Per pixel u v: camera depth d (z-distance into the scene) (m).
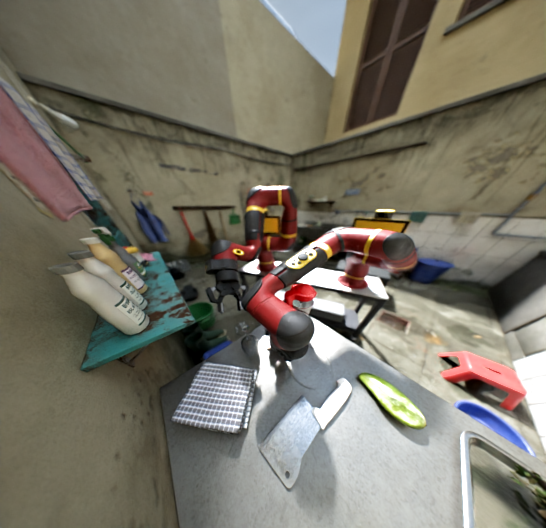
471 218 1.737
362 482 0.273
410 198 2.065
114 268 0.400
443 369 1.011
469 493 0.253
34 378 0.195
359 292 0.881
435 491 0.264
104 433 0.236
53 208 0.142
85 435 0.211
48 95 1.256
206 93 2.003
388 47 2.466
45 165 0.185
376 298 0.855
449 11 1.957
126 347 0.296
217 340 1.158
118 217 1.743
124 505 0.206
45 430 0.177
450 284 2.074
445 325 1.377
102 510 0.183
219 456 0.302
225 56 1.948
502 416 0.787
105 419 0.250
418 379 0.955
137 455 0.266
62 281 0.341
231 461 0.296
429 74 2.264
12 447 0.149
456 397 0.865
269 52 2.211
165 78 1.731
